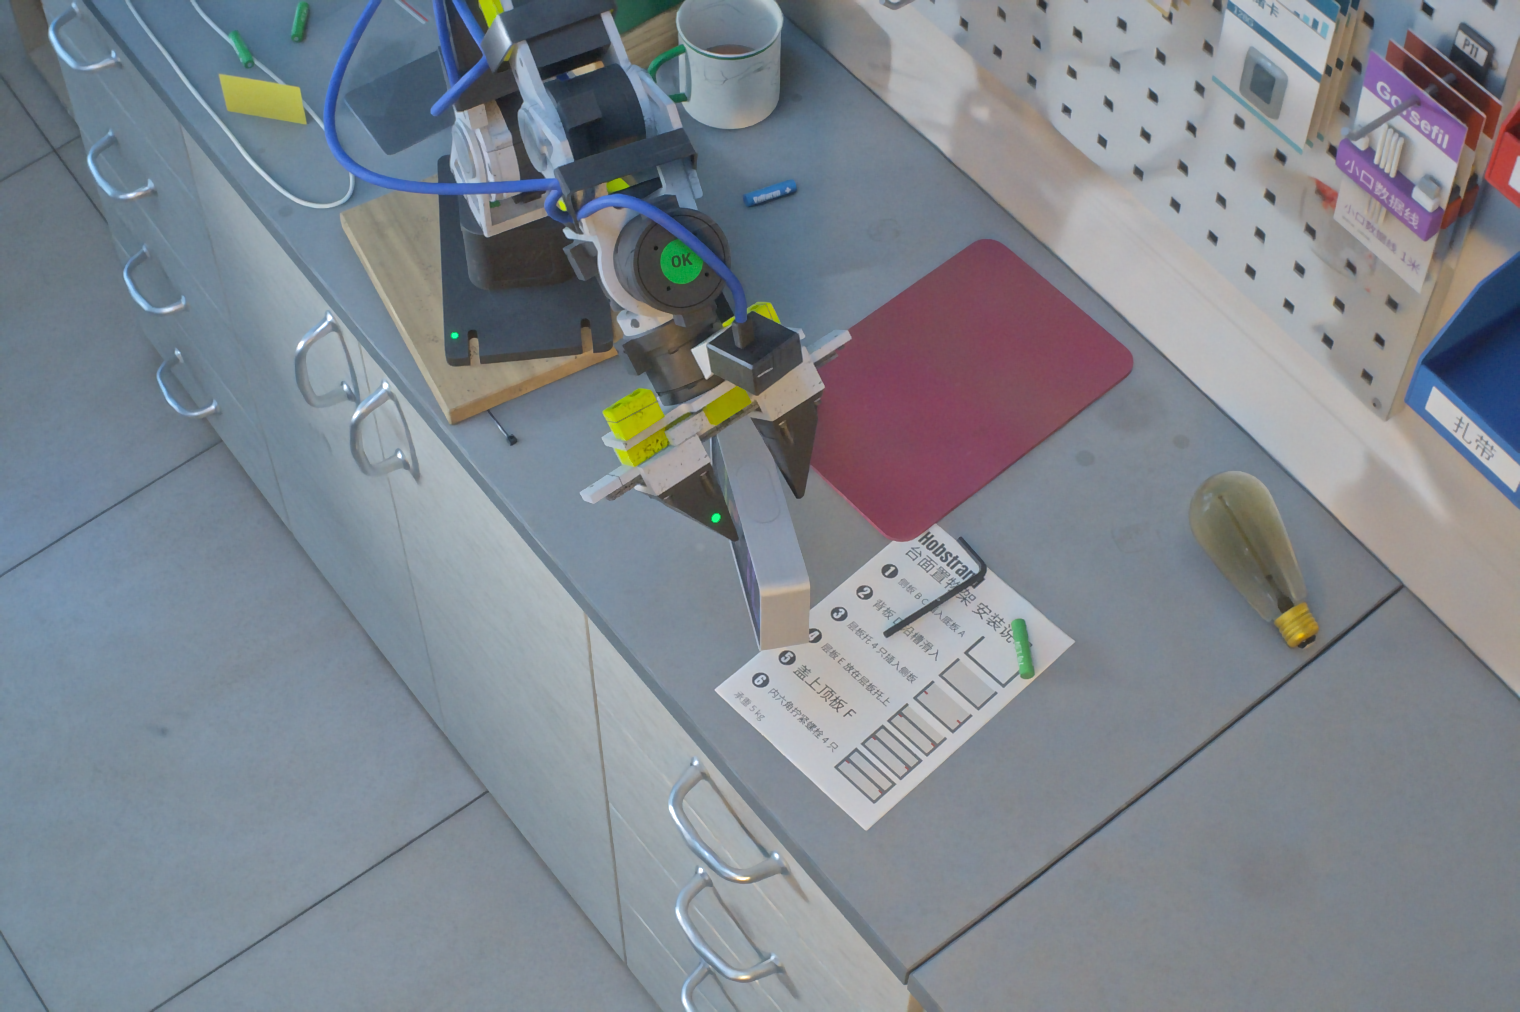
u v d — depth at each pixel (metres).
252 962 2.309
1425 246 1.255
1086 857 1.446
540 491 1.614
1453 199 1.223
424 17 1.898
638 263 1.281
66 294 2.838
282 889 2.359
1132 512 1.601
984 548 1.584
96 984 2.290
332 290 1.724
